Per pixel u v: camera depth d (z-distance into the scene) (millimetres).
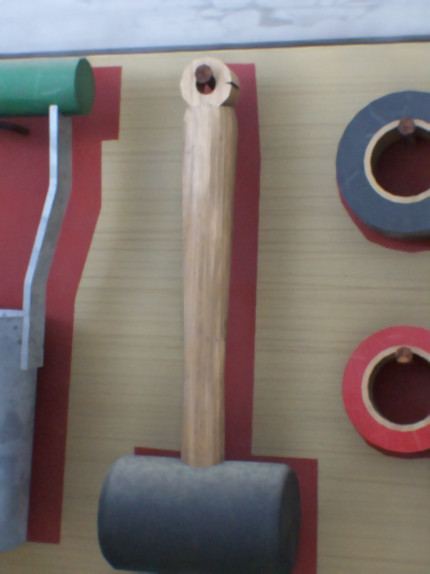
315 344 543
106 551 511
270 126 545
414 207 501
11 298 585
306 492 547
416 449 503
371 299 535
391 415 535
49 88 522
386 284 533
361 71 533
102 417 573
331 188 539
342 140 514
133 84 563
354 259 537
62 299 577
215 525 494
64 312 577
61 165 532
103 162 569
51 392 580
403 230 501
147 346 566
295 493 519
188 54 555
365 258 535
